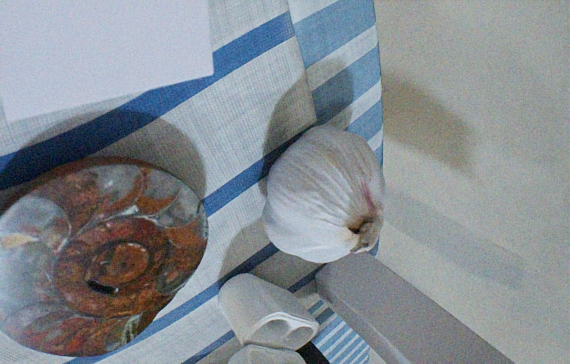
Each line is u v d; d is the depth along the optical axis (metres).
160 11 0.072
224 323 0.149
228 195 0.125
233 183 0.124
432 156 0.185
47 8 0.062
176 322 0.133
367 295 0.145
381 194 0.103
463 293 0.199
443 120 0.168
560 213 0.127
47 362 0.108
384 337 0.125
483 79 0.137
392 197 0.236
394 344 0.121
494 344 0.192
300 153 0.110
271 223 0.112
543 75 0.112
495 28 0.122
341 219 0.096
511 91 0.126
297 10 0.118
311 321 0.130
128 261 0.096
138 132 0.102
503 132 0.136
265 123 0.123
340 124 0.146
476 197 0.163
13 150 0.086
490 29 0.125
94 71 0.069
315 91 0.132
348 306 0.145
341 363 0.262
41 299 0.086
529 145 0.127
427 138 0.184
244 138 0.120
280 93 0.123
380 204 0.101
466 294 0.196
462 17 0.135
